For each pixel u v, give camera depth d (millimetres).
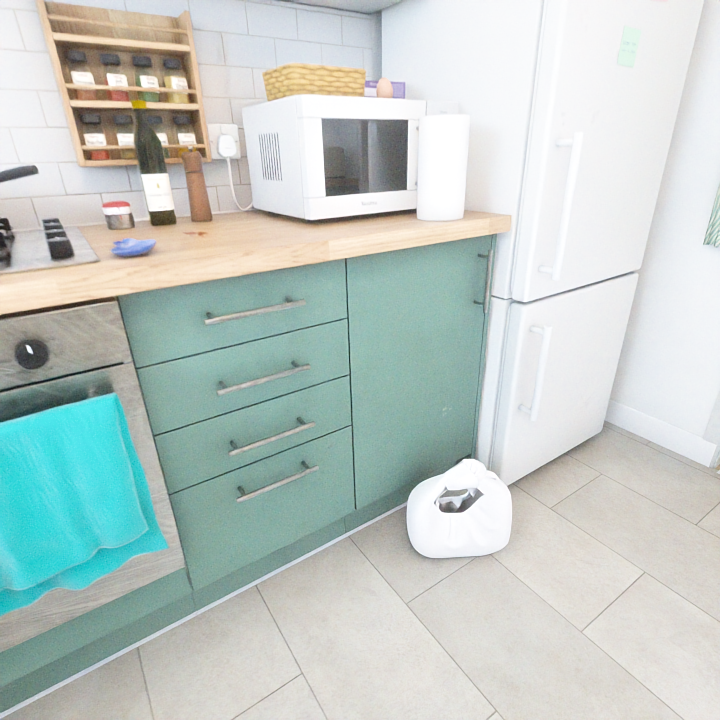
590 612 1140
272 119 1085
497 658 1042
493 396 1403
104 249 855
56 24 1007
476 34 1132
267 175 1188
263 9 1227
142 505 819
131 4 1071
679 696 962
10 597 752
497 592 1197
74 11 1017
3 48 978
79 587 791
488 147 1187
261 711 955
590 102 1090
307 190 1031
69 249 767
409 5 1286
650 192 1381
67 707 971
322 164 1026
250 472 1022
